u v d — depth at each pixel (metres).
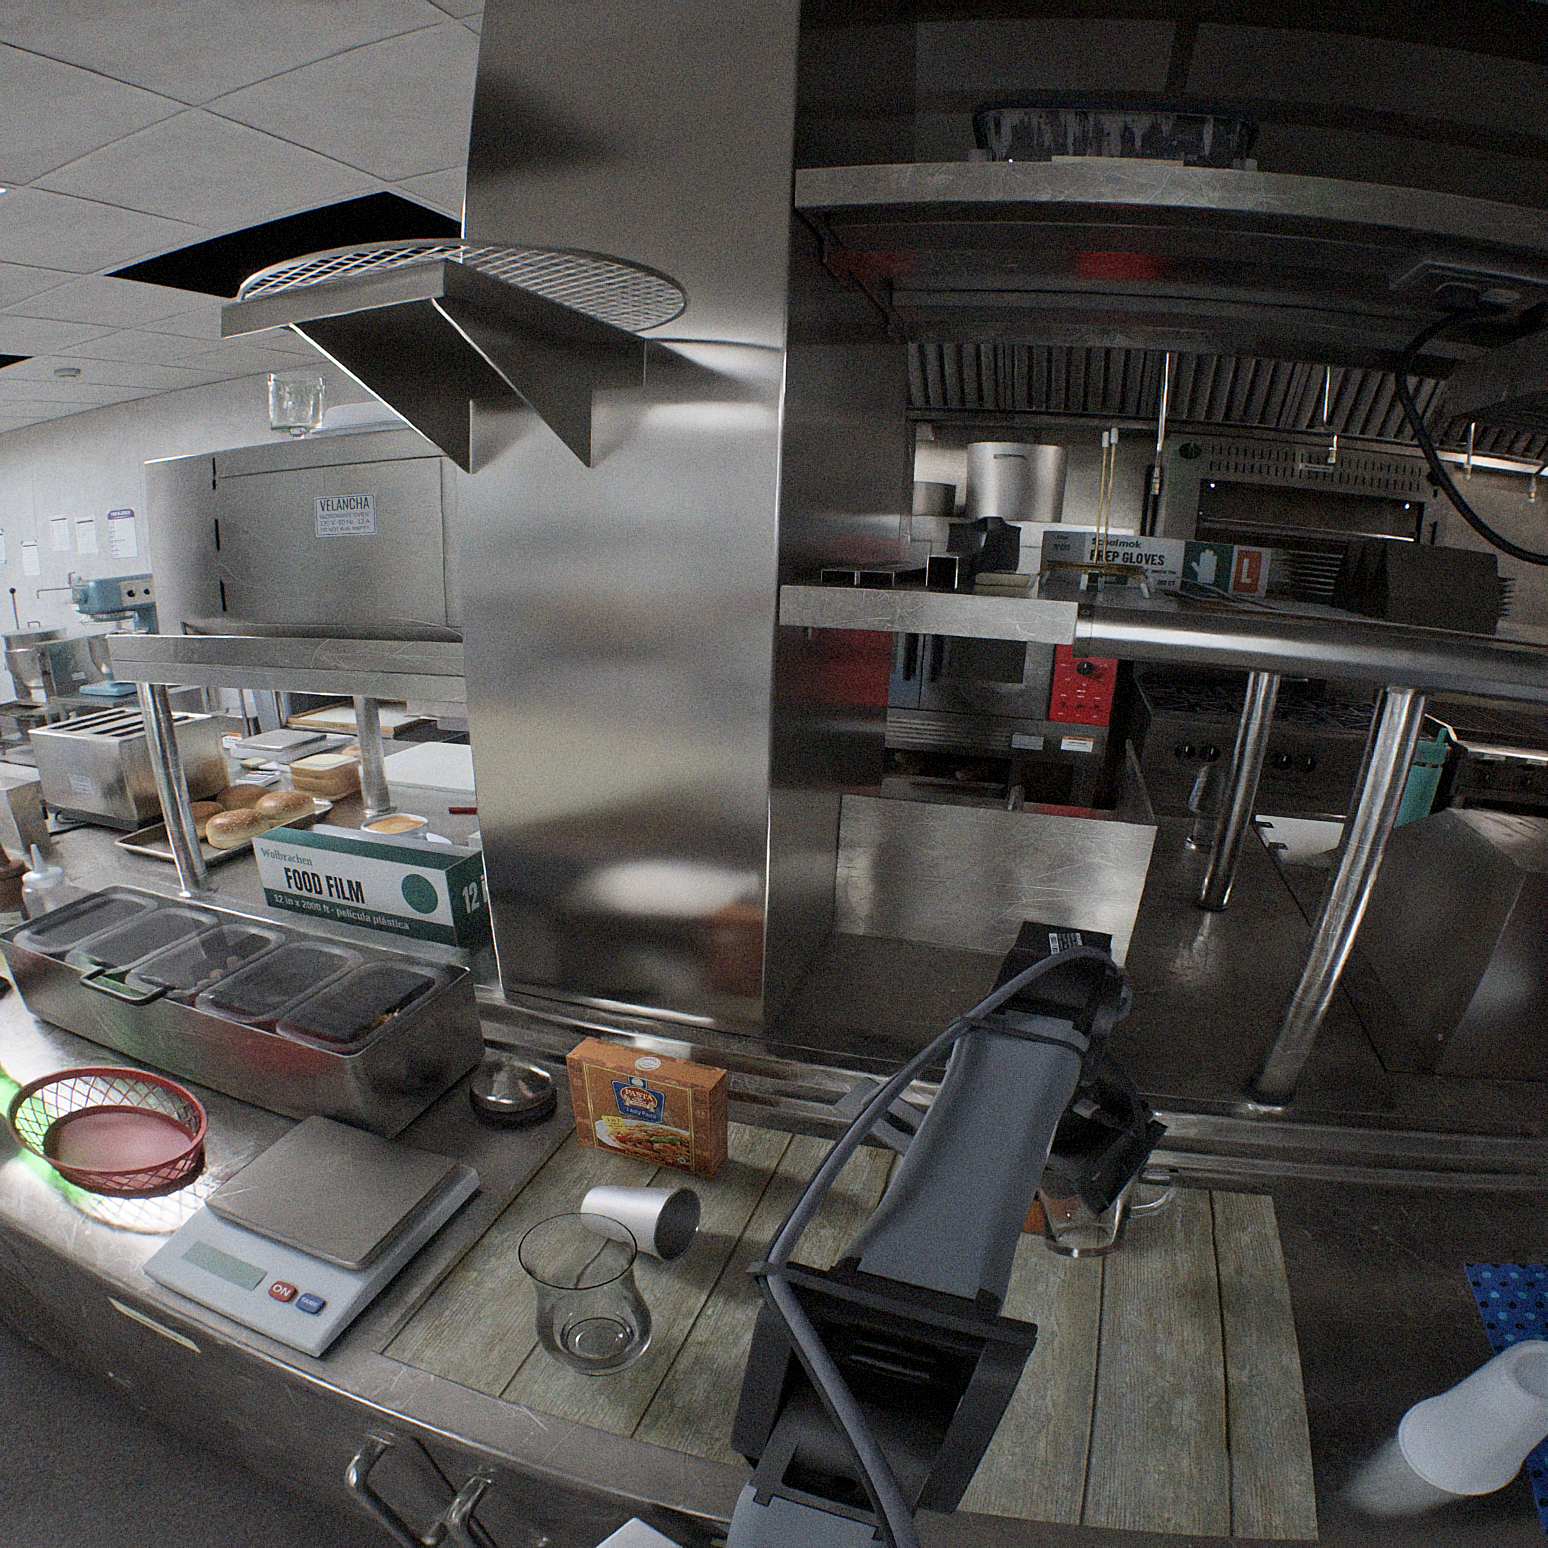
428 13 0.969
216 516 0.971
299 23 0.939
